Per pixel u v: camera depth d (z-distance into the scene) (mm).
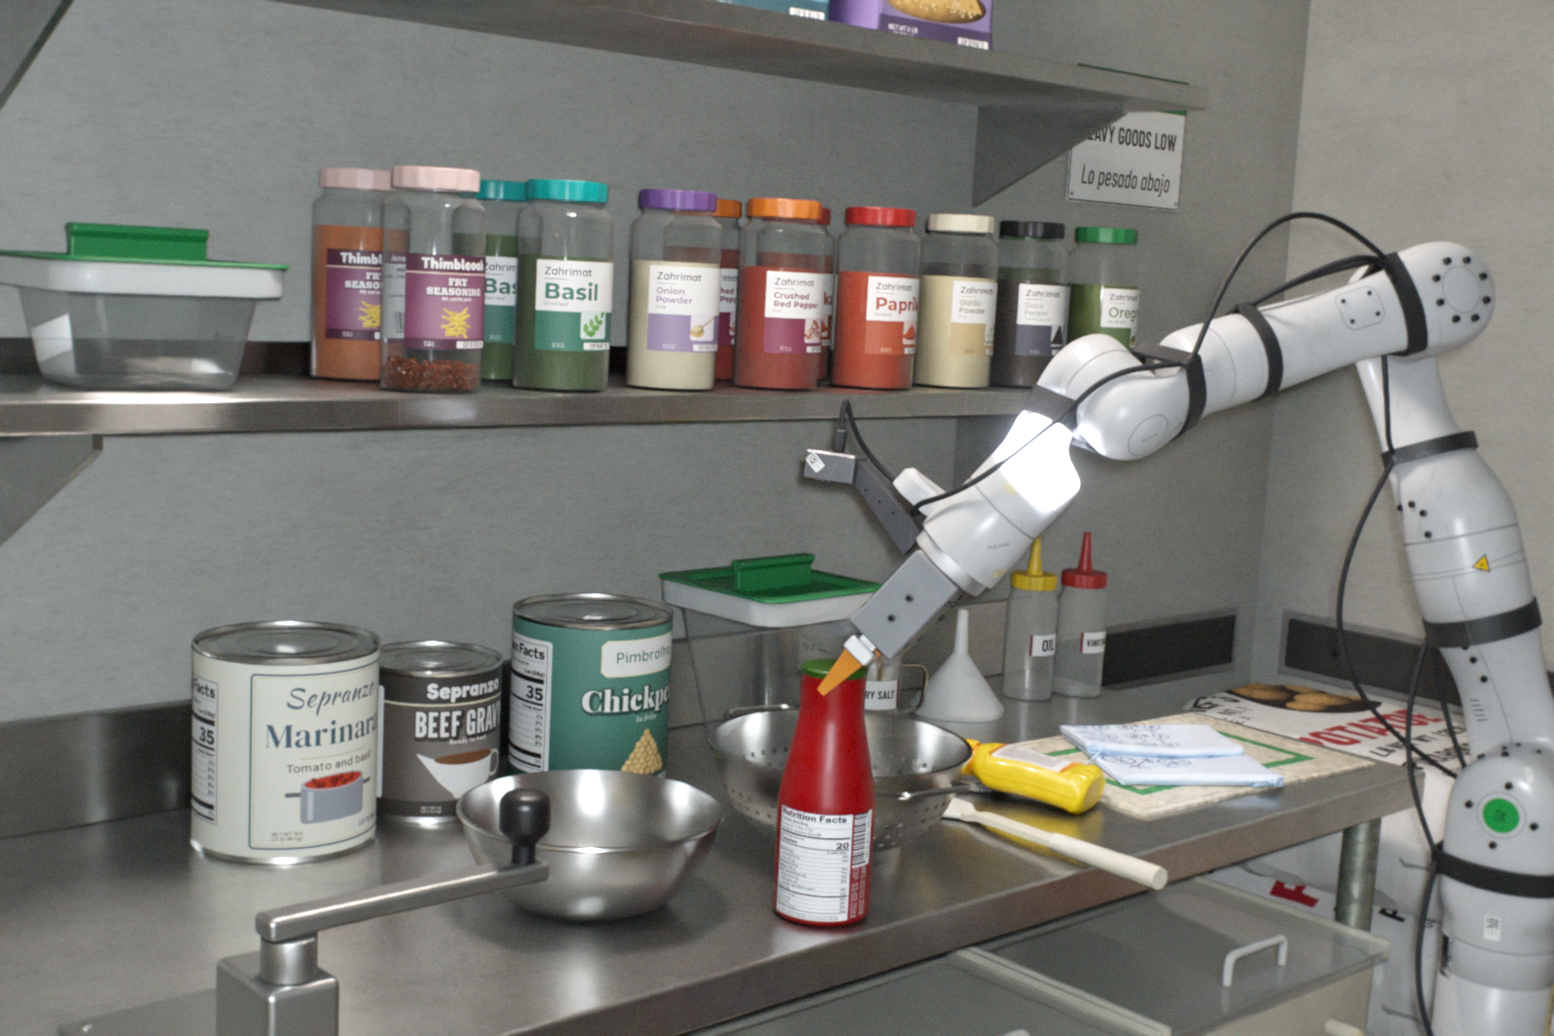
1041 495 1385
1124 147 2474
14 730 1555
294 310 1698
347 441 1754
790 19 1714
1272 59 2681
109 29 1550
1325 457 2747
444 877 1146
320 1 1618
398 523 1804
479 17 1670
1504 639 1474
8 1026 1197
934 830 1727
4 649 1562
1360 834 2045
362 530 1778
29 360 1531
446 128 1779
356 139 1717
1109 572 2587
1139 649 2648
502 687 1888
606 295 1650
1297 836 1875
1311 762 2037
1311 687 2785
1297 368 1428
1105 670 2600
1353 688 2727
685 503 2047
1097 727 2077
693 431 2040
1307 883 2295
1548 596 2501
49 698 1594
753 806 1582
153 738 1640
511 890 1414
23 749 1563
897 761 1741
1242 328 1414
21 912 1398
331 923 1083
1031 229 2051
